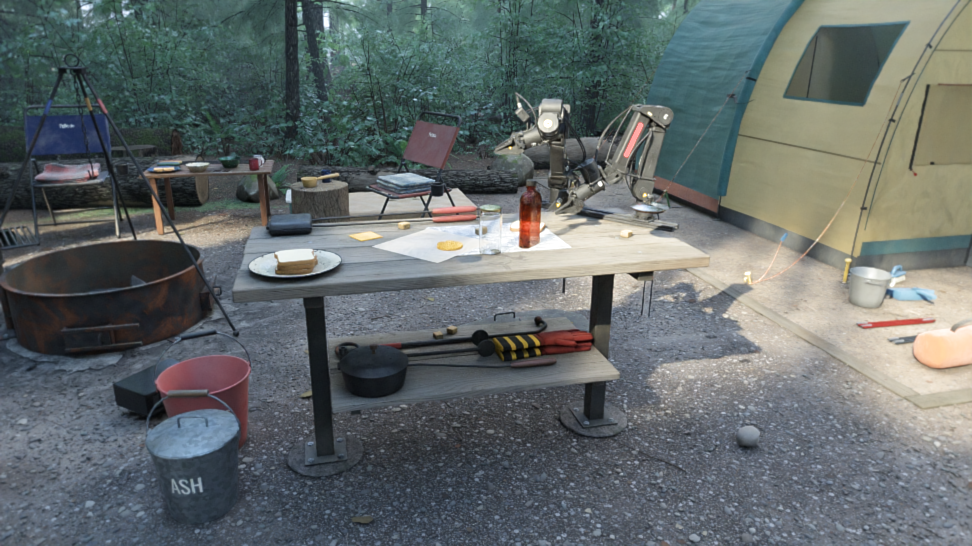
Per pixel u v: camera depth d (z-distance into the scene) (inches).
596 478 85.66
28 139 183.51
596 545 73.91
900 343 125.40
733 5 231.99
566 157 93.79
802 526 77.30
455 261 76.79
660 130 88.63
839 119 171.15
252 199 232.54
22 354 117.30
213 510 76.49
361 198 218.42
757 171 199.50
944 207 164.91
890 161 156.54
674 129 241.90
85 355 116.90
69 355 116.72
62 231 195.05
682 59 243.40
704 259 80.08
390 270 73.43
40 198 217.93
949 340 114.13
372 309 139.79
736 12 227.88
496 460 89.19
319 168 248.00
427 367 86.91
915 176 159.75
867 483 85.21
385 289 71.04
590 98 388.25
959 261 171.78
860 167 162.27
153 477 84.92
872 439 94.93
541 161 302.22
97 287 144.13
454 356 90.28
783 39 198.33
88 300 114.23
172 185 221.27
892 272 159.01
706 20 240.74
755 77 198.68
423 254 79.07
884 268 166.30
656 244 84.45
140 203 223.88
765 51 197.02
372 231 88.87
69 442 91.87
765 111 197.53
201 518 76.14
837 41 179.58
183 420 77.83
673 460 89.66
